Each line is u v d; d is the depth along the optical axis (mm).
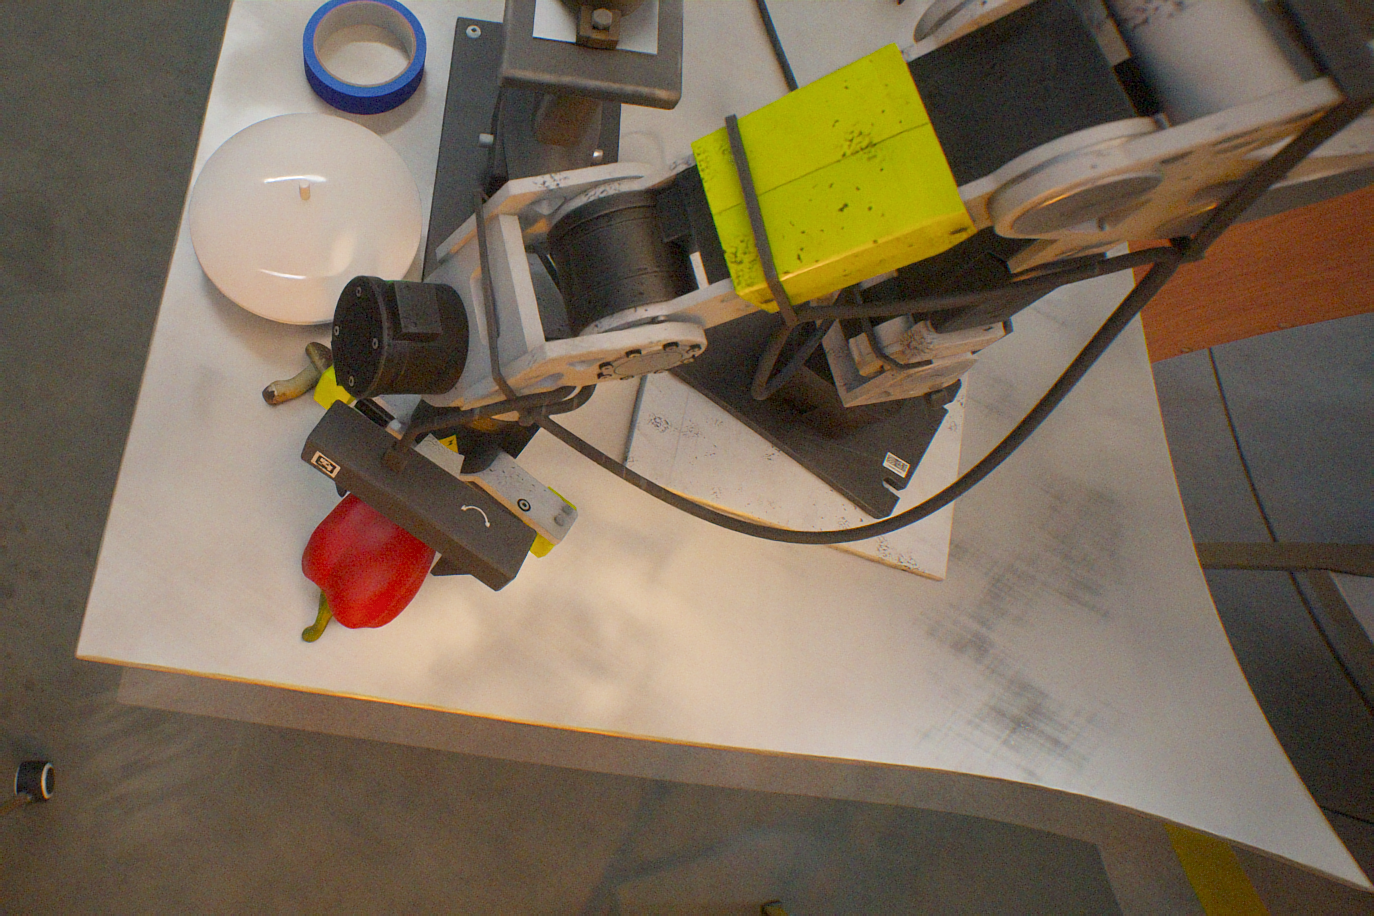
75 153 1623
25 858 1240
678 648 553
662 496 377
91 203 1591
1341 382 1583
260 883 1246
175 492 571
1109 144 239
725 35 714
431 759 1312
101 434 1451
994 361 629
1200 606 577
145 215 1588
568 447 593
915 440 586
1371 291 1099
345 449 420
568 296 354
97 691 1321
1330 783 1371
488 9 711
